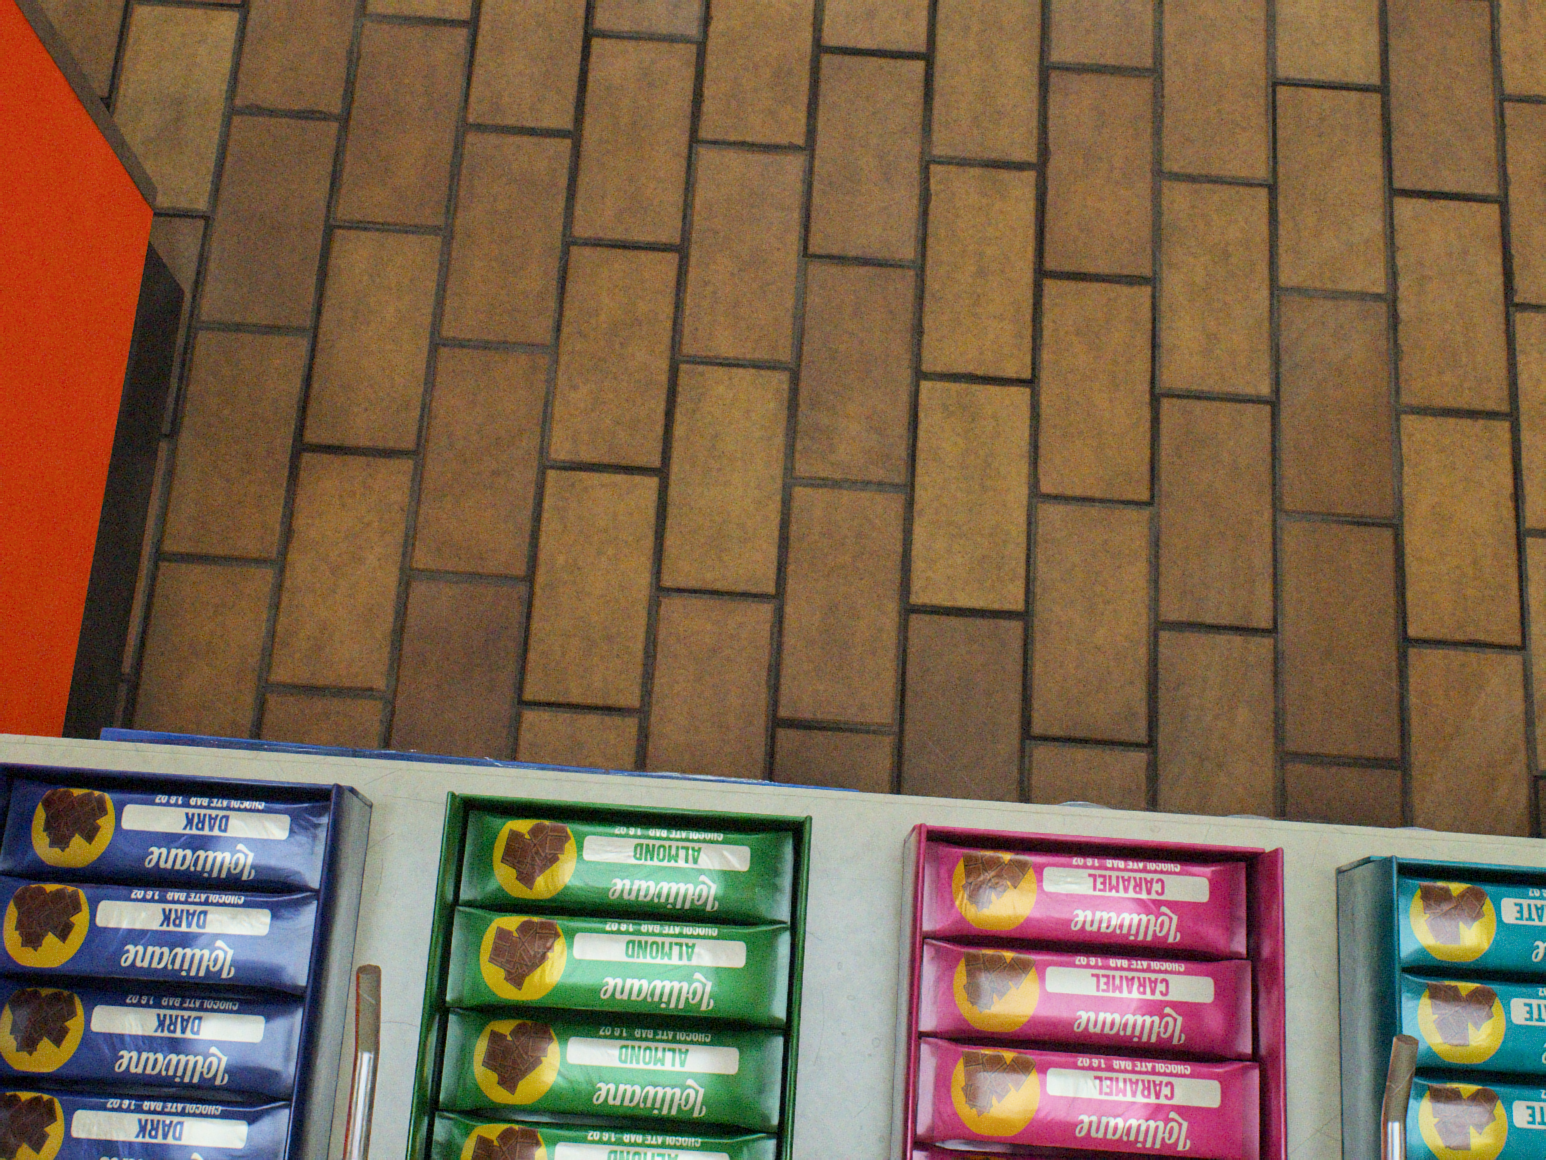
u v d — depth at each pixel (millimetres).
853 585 1465
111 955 712
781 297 1533
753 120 1578
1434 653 1462
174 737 1067
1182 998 731
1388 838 795
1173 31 1612
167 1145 706
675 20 1603
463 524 1471
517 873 738
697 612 1456
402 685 1433
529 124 1571
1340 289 1548
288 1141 683
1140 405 1514
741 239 1546
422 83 1579
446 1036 743
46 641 1275
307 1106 703
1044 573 1472
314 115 1568
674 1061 719
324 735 1421
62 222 1252
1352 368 1528
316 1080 716
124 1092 749
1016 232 1555
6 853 741
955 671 1448
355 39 1590
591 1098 715
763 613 1457
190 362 1503
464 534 1469
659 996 713
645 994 713
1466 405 1521
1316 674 1454
